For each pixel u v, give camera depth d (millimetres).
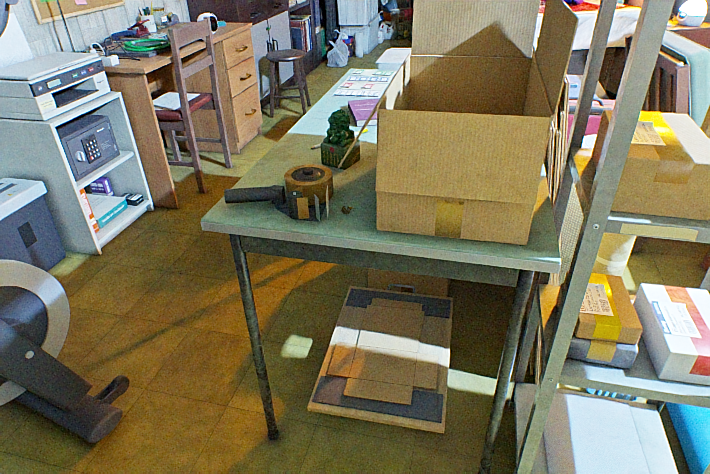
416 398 1436
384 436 1442
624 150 736
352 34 5546
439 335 1657
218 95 2824
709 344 967
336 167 1185
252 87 3294
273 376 1643
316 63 5108
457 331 1801
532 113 970
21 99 1920
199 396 1581
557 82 758
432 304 1785
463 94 1153
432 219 901
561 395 1428
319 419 1496
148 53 2373
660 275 2051
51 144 1985
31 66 1999
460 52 1109
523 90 1117
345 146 1157
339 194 1071
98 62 2184
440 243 899
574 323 929
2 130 2009
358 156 1211
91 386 1499
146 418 1515
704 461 1255
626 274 2062
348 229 948
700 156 765
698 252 2183
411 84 1168
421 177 828
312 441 1433
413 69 1148
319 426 1476
